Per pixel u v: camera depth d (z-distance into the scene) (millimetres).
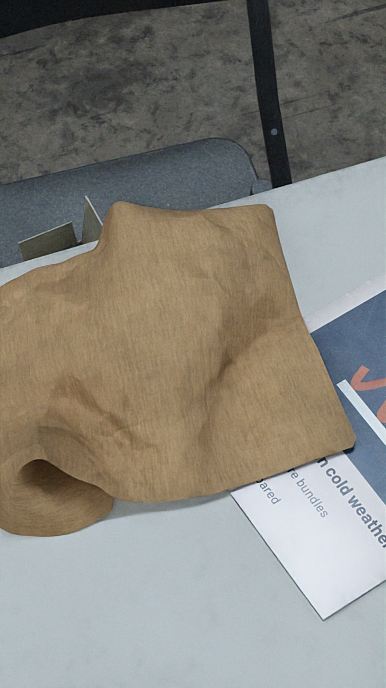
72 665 1022
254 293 1142
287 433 1095
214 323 1112
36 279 1159
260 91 1503
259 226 1175
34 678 1018
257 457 1092
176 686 1013
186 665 1020
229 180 1591
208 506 1081
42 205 1580
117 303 1112
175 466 1073
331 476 1087
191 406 1089
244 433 1105
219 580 1052
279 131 1525
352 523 1067
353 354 1140
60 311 1133
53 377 1122
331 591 1041
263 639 1028
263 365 1121
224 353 1115
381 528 1065
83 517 1072
